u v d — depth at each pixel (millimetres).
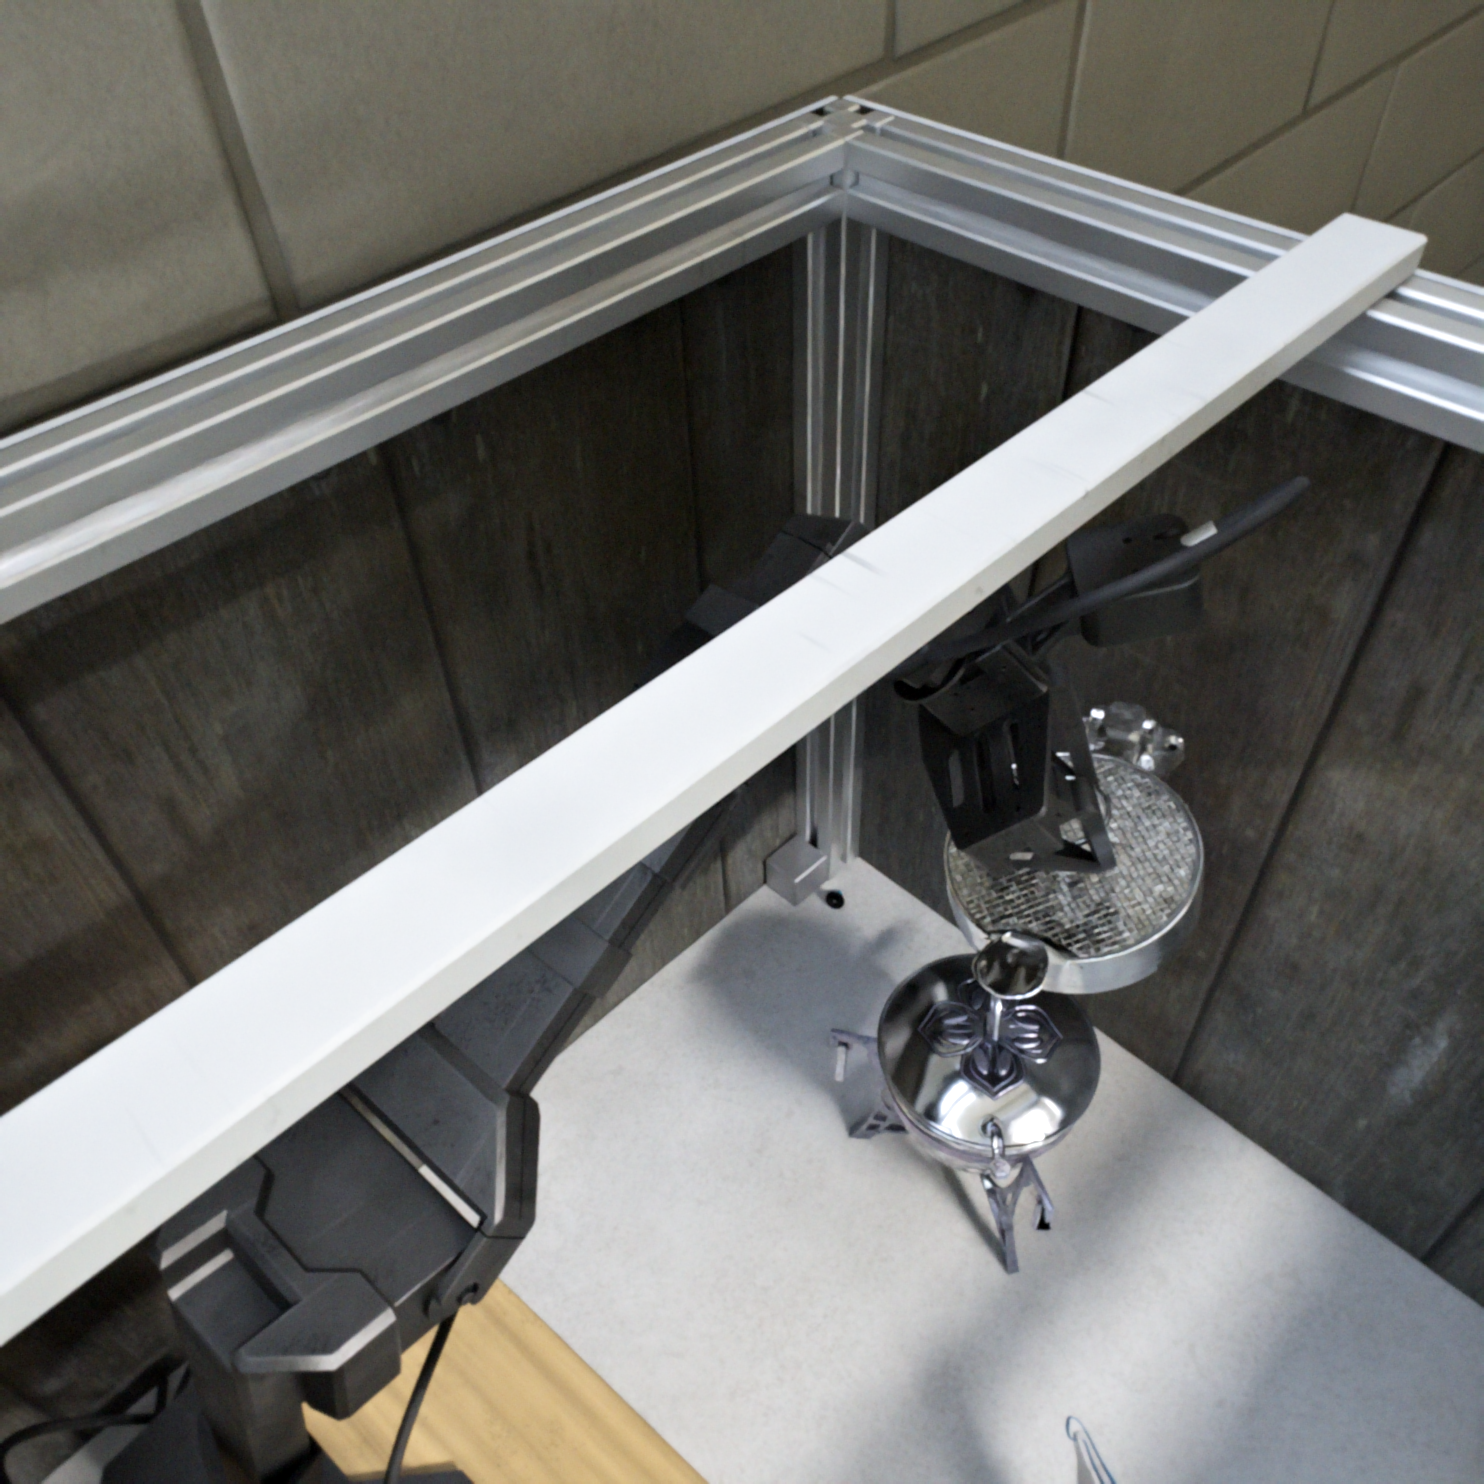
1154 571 406
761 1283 851
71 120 503
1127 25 997
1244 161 1265
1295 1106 854
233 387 497
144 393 486
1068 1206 880
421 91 602
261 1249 428
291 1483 466
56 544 462
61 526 452
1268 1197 881
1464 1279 825
